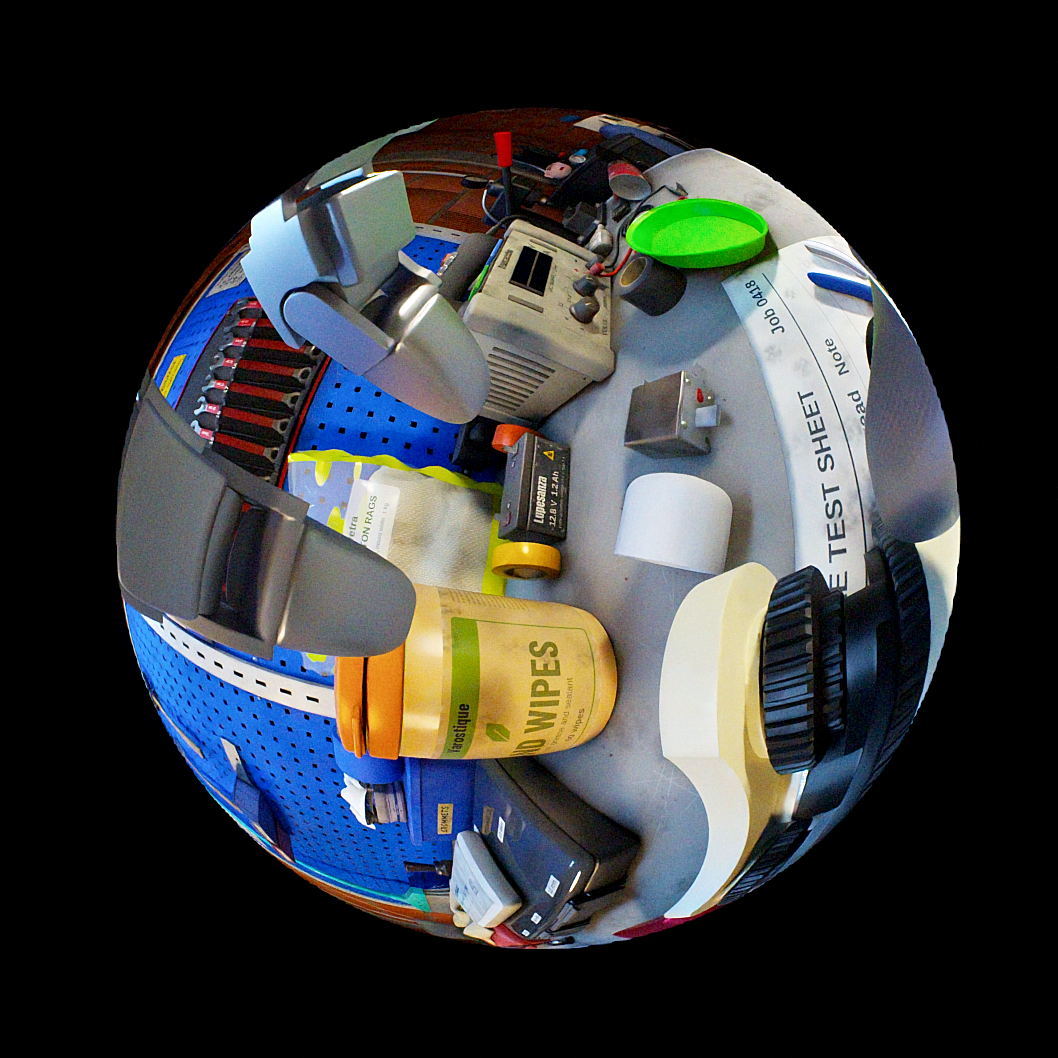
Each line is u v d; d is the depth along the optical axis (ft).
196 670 0.862
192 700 0.674
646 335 0.795
